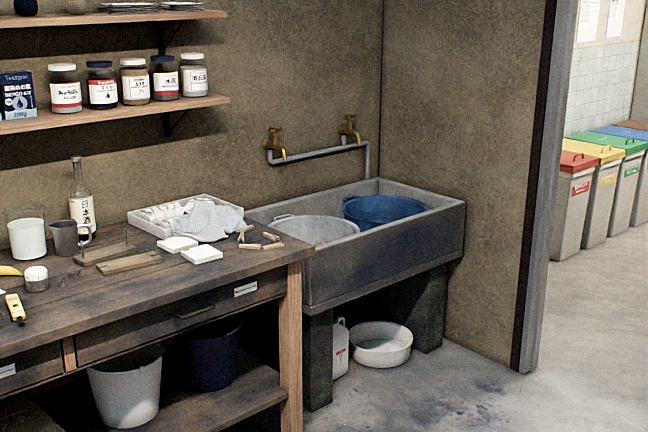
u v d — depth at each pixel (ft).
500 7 9.413
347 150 11.149
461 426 9.258
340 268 8.960
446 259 10.428
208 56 9.091
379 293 11.449
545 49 9.050
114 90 7.846
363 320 11.886
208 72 9.148
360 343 11.261
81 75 8.065
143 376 7.684
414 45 10.620
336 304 9.074
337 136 10.933
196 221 8.236
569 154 14.453
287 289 8.092
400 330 11.233
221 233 8.116
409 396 9.897
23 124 7.099
